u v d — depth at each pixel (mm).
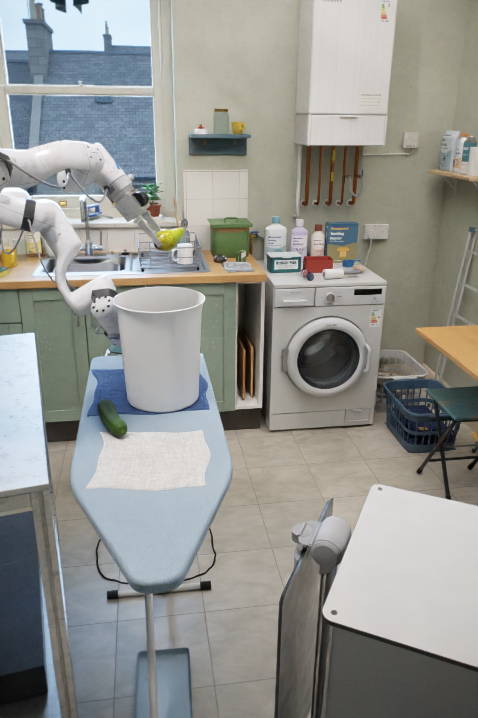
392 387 3479
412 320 3947
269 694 1867
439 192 3664
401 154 3539
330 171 3447
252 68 3259
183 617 2150
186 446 1515
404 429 3209
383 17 2989
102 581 2312
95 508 1275
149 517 1248
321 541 1170
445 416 3087
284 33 3221
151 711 1691
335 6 2939
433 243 3776
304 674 1384
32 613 1832
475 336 2684
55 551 1381
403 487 2915
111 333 1770
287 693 1242
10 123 3363
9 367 1913
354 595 1055
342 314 3204
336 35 2987
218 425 1620
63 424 3261
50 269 3275
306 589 1261
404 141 3494
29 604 1865
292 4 3177
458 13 3316
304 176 3508
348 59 3035
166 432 1581
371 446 3274
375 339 3286
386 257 3763
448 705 990
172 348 1609
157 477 1385
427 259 3809
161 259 3352
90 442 1530
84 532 2581
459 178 3201
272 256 3276
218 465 1435
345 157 3428
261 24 3189
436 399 2779
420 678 993
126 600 2223
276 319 3158
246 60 3241
